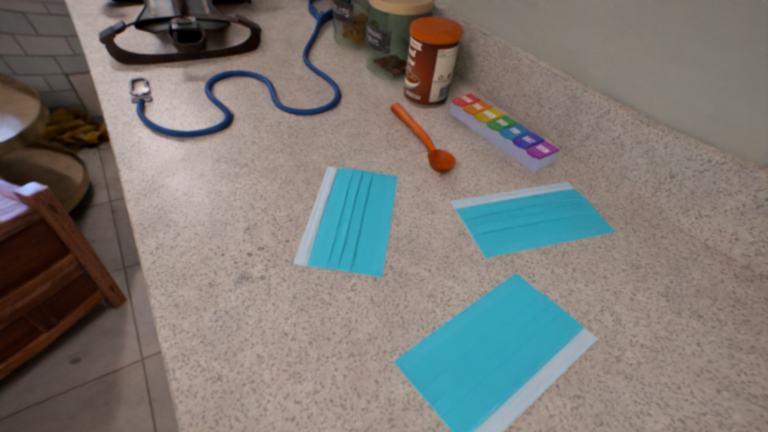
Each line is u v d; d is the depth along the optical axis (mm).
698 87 469
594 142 567
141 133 580
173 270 420
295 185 524
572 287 436
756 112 443
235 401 334
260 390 341
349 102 676
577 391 358
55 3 1836
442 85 655
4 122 1489
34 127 1449
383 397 343
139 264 1529
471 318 400
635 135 517
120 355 1286
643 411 351
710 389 370
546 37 602
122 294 1390
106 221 1667
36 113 1544
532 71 617
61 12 1857
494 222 492
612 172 558
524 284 434
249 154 563
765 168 443
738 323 419
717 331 411
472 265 448
